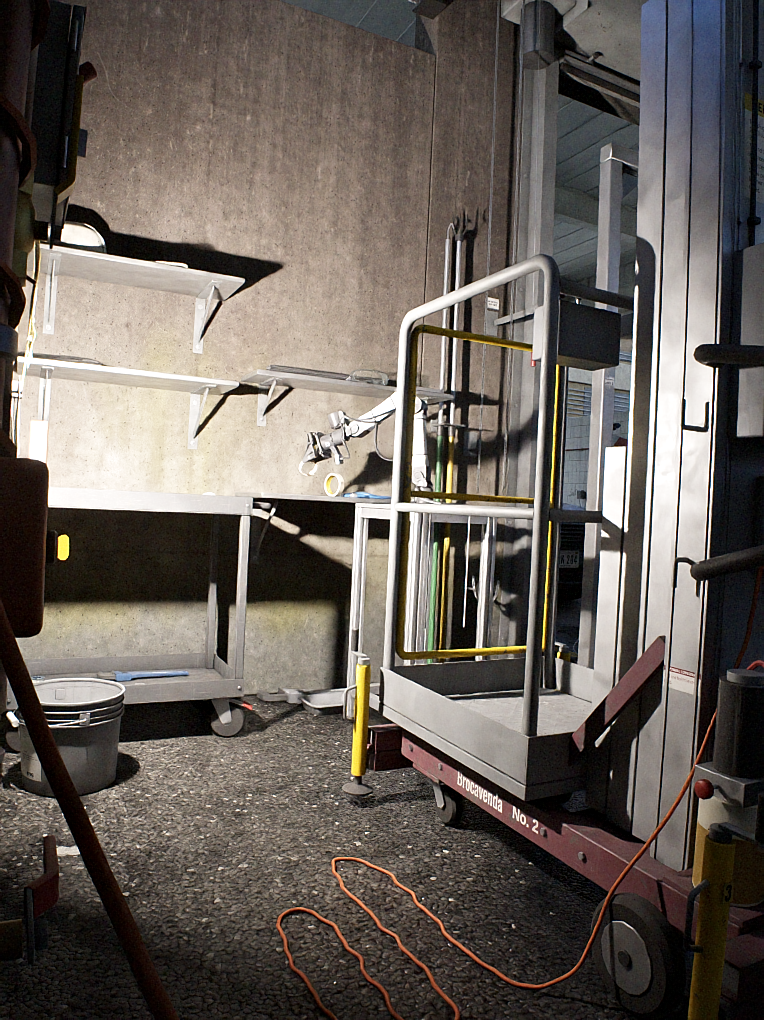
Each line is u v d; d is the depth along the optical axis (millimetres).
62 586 2818
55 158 886
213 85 3015
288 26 3152
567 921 1495
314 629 3300
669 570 1393
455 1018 1171
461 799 1936
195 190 2999
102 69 2813
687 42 1348
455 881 1649
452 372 3508
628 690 1424
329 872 1663
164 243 2950
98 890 202
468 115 3587
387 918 1482
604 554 1551
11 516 235
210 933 1391
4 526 234
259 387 3146
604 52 3722
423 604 3005
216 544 2943
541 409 1507
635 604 1466
